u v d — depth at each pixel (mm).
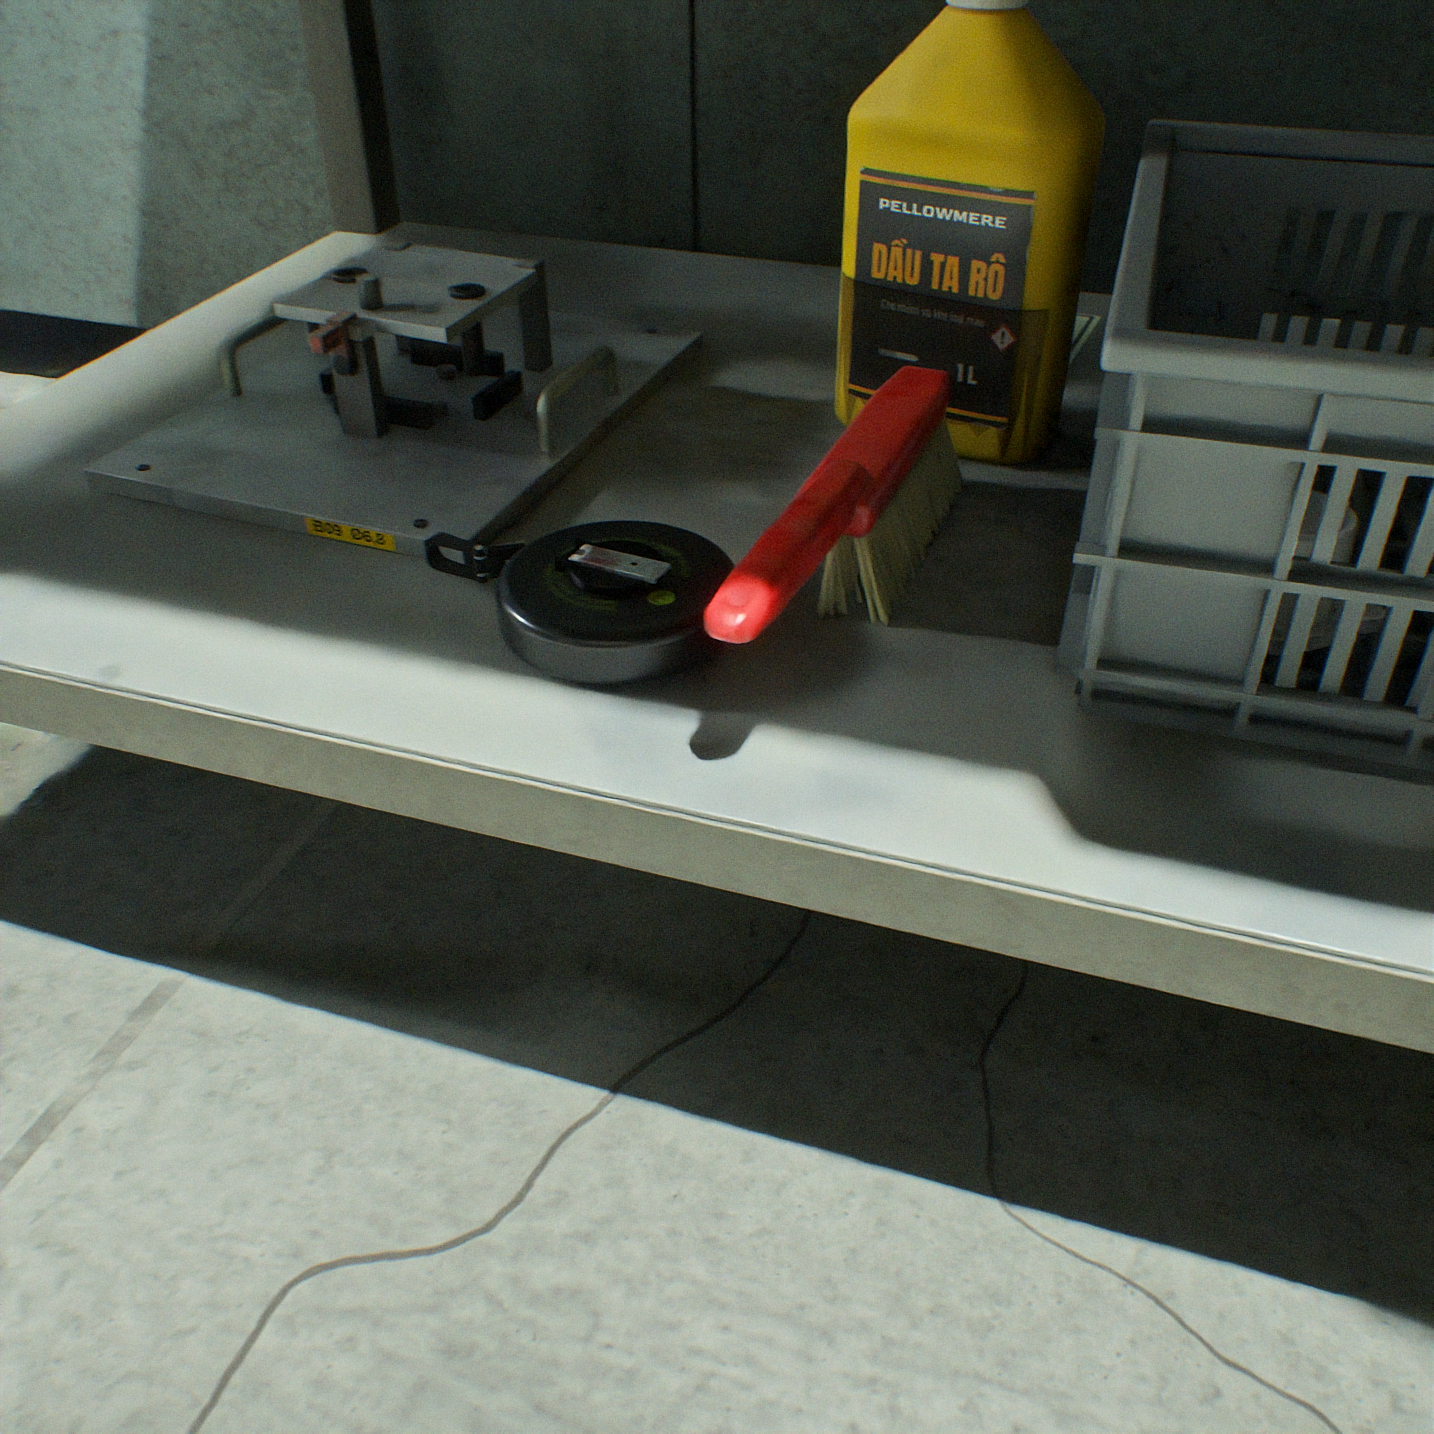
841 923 767
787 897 512
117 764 887
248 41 1102
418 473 706
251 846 822
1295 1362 561
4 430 780
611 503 703
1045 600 624
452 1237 609
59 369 1429
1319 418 448
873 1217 616
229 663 586
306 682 574
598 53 1017
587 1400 550
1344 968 448
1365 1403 548
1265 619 494
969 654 589
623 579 577
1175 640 518
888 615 614
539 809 529
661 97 1020
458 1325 576
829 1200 624
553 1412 546
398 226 1090
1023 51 633
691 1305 583
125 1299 586
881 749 535
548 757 532
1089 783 517
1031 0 906
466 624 610
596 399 781
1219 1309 580
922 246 689
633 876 799
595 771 524
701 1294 587
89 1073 684
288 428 751
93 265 1277
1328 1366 560
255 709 558
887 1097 670
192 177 1189
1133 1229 611
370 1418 545
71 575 647
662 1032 704
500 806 535
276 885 794
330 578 643
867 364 739
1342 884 472
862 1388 553
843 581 631
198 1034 704
